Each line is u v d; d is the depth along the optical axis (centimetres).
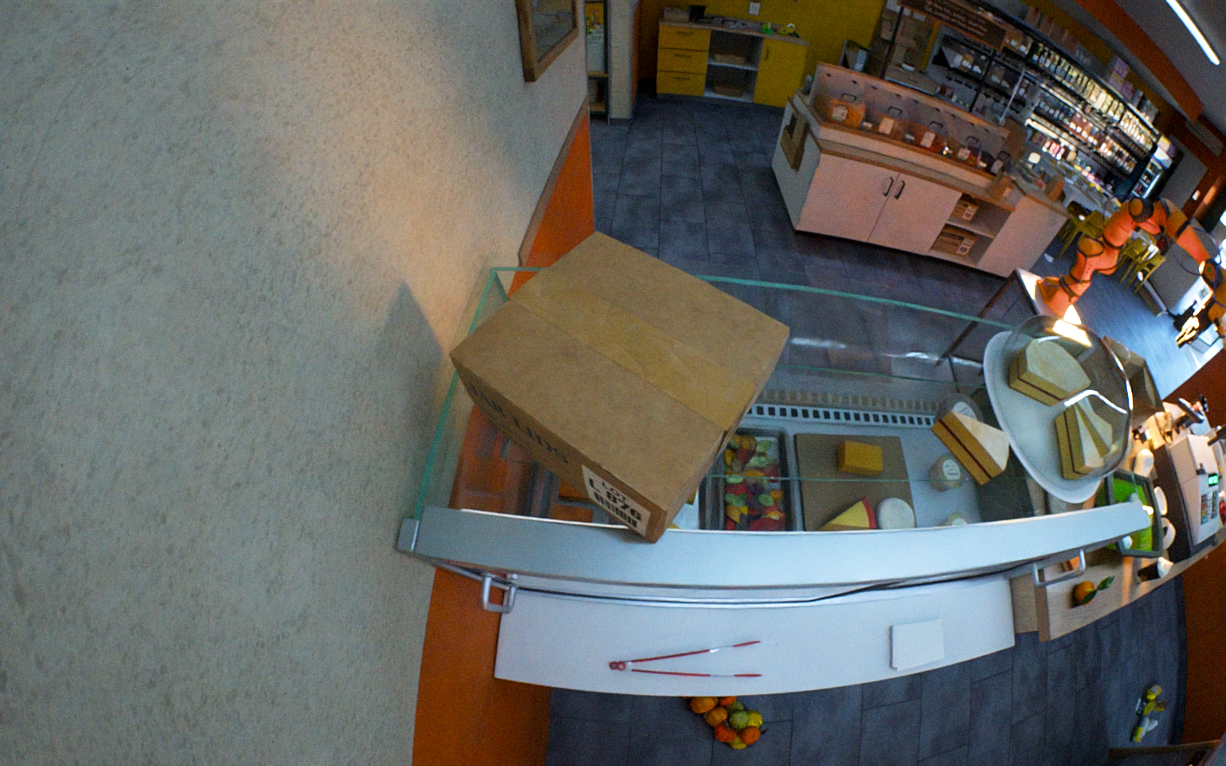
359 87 23.3
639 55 370.6
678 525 87.4
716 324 35.2
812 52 341.0
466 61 38.9
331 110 21.3
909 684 123.0
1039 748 91.4
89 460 8.0
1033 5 180.9
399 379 38.4
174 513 13.2
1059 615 55.3
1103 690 95.8
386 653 33.9
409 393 40.7
